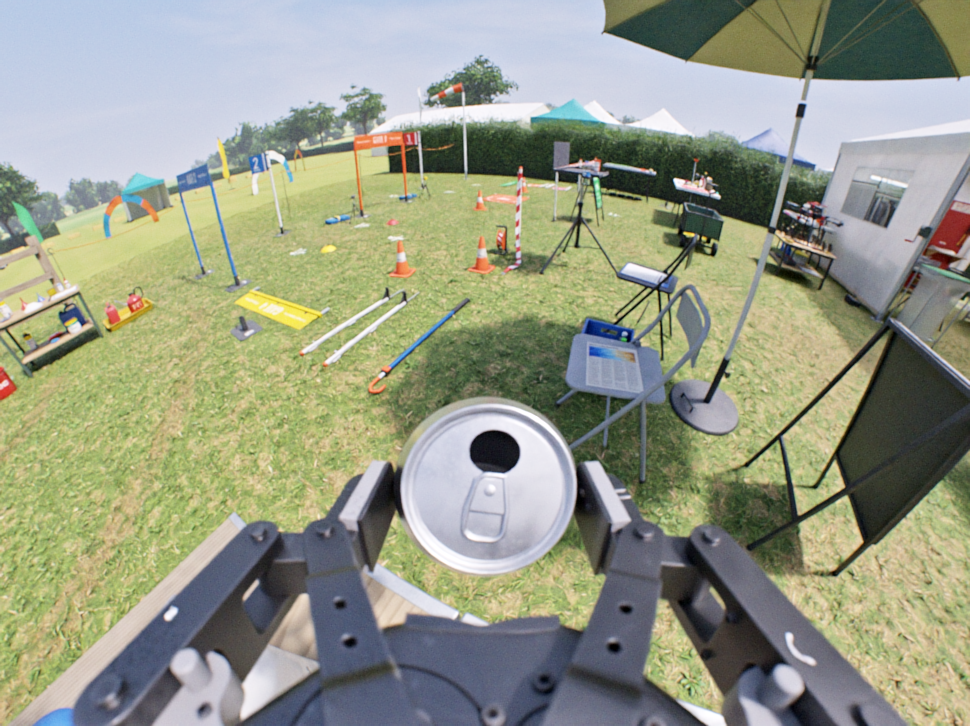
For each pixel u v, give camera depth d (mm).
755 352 2084
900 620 616
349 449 1522
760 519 1080
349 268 3402
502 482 104
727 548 63
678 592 68
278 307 2736
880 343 2164
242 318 2398
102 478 1212
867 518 722
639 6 901
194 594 50
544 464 107
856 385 1696
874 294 2679
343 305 2712
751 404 1653
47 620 665
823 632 671
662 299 2750
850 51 783
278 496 1300
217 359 2149
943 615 578
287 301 2852
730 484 1252
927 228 1879
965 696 405
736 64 1184
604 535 84
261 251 4306
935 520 845
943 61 574
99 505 1102
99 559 898
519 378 1936
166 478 1297
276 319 2577
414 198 6468
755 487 1212
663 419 1607
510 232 4267
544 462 108
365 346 2226
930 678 469
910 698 454
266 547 69
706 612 63
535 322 2424
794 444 1369
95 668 381
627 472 1385
